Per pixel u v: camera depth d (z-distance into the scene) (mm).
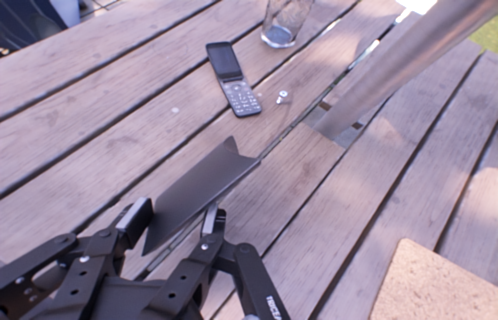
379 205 346
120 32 369
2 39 1028
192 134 328
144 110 326
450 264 308
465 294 296
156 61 359
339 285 281
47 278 115
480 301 296
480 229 337
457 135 397
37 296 106
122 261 129
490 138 415
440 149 381
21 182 275
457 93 438
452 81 445
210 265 110
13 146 282
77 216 265
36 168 278
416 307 282
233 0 436
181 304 85
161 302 85
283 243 288
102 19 373
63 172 280
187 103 340
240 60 386
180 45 378
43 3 918
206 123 339
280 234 299
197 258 111
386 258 301
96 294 91
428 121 399
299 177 324
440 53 204
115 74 340
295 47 416
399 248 305
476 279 306
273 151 333
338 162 348
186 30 392
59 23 1000
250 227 289
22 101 304
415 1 1653
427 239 319
